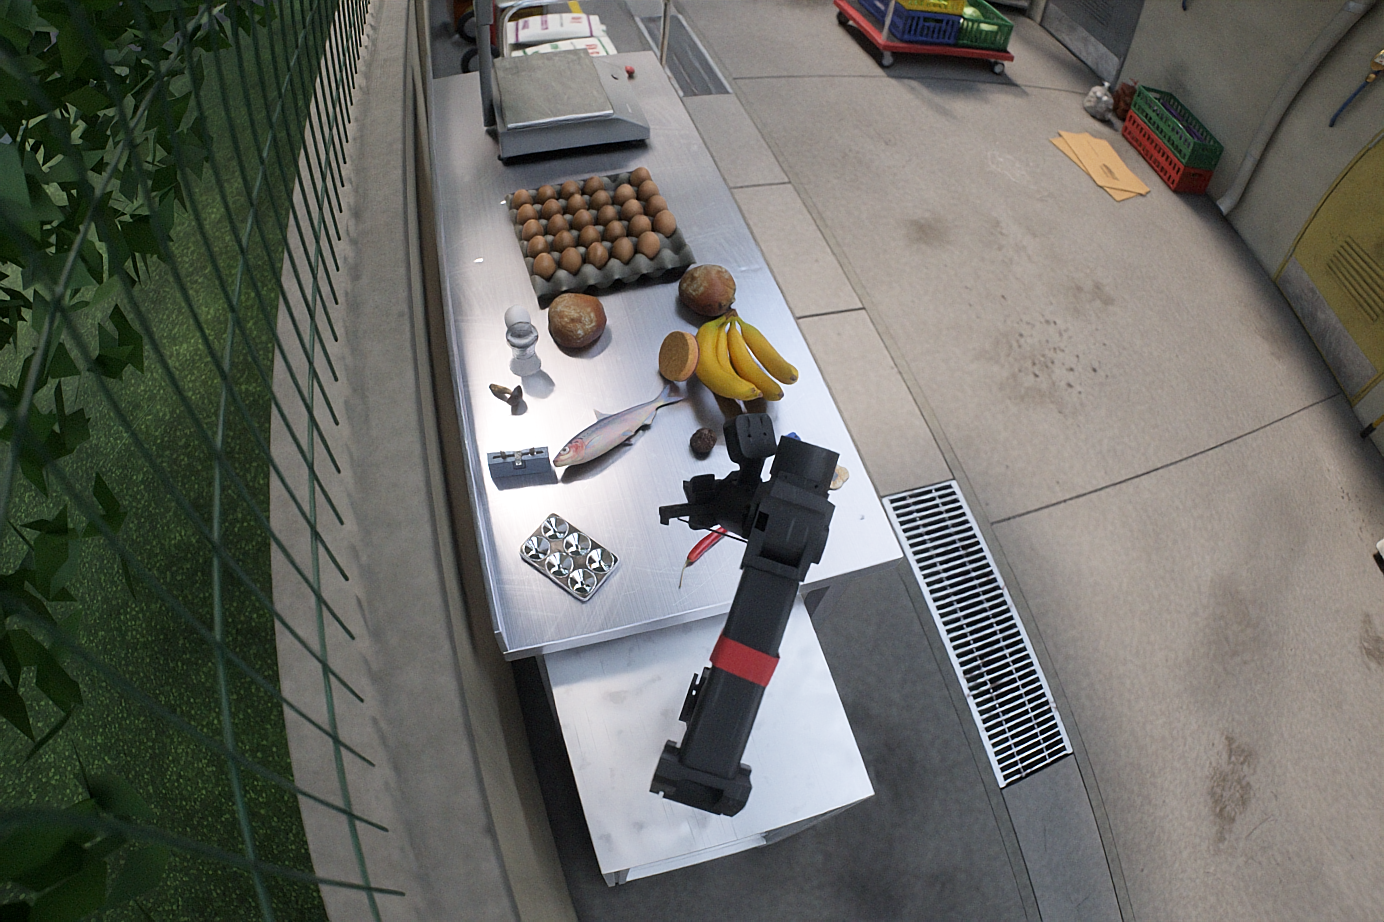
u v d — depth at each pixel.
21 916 0.438
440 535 0.918
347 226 0.975
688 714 0.946
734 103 3.309
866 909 1.573
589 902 1.552
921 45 3.574
